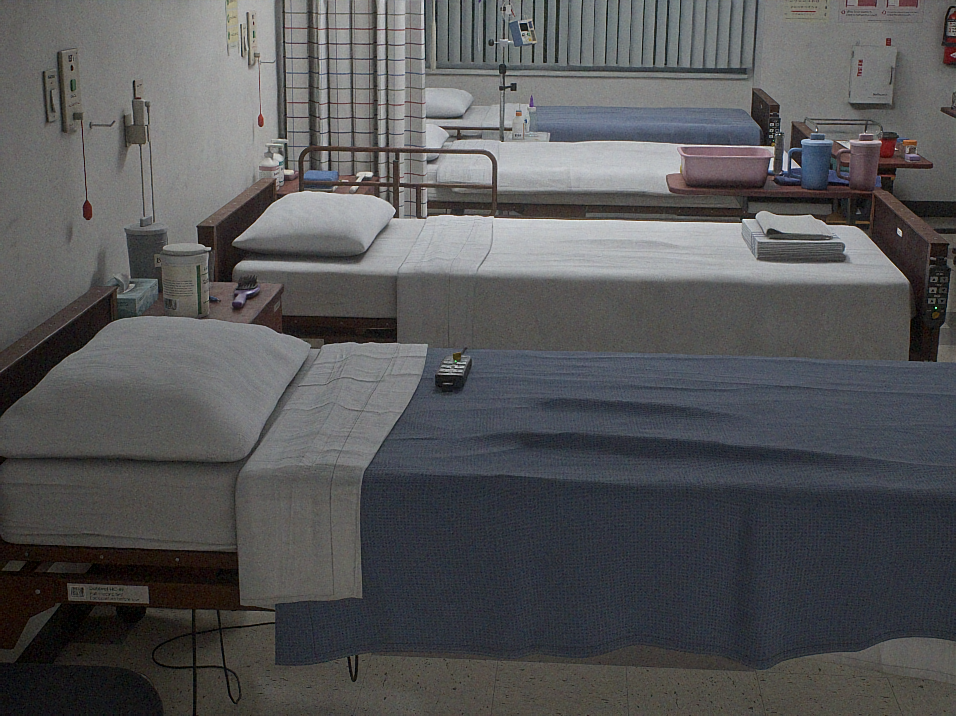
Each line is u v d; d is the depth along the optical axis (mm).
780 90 9159
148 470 2663
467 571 2626
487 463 2683
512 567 2606
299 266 4460
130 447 2672
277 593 2644
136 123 3957
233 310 3679
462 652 2669
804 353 4356
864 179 5226
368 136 5909
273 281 4444
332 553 2615
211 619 3721
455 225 5057
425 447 2773
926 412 3013
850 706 3331
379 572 2637
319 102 5858
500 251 4679
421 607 2648
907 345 4319
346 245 4515
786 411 2999
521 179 6428
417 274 4393
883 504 2548
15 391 2903
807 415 2977
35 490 2663
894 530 2545
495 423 2904
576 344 4397
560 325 4398
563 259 4533
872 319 4323
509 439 2774
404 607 2650
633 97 9629
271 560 2629
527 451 2736
